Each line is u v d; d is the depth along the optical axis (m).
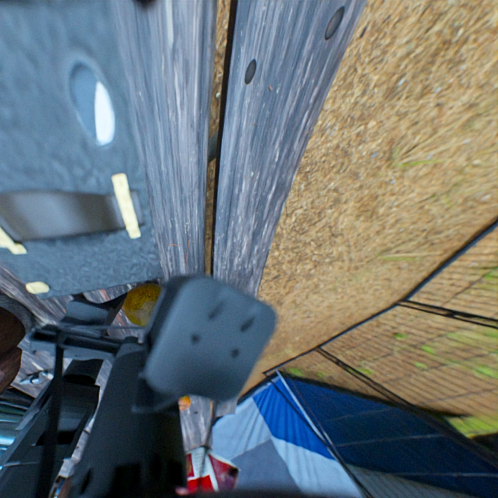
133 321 0.188
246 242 0.517
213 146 0.574
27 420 0.182
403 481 1.755
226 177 0.415
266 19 0.326
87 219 0.068
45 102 0.063
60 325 0.101
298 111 0.381
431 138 0.815
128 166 0.072
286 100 0.370
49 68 0.060
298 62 0.352
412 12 0.659
